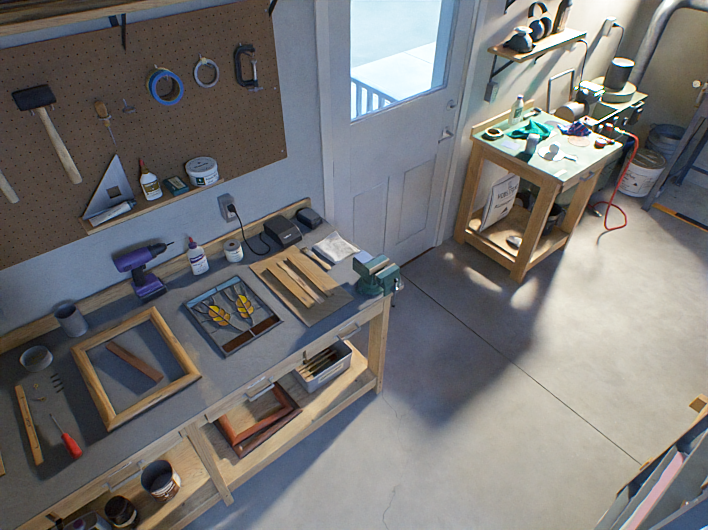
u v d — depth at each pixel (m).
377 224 2.777
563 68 3.147
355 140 2.249
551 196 2.621
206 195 1.876
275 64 1.719
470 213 3.217
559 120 2.973
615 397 2.526
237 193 1.970
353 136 2.225
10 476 1.355
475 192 3.091
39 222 1.498
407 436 2.363
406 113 2.377
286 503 2.133
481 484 2.196
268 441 2.166
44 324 1.701
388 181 2.611
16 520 1.272
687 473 1.298
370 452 2.303
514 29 2.443
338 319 1.776
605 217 3.426
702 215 3.670
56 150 1.378
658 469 1.704
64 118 1.377
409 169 2.684
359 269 1.870
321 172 2.222
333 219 2.456
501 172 3.421
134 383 1.574
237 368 1.618
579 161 2.624
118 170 1.538
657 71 3.823
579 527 2.067
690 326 2.877
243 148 1.835
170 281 1.916
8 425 1.467
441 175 2.919
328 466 2.253
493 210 3.117
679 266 3.257
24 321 1.681
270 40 1.654
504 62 2.674
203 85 1.558
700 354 2.729
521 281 3.126
